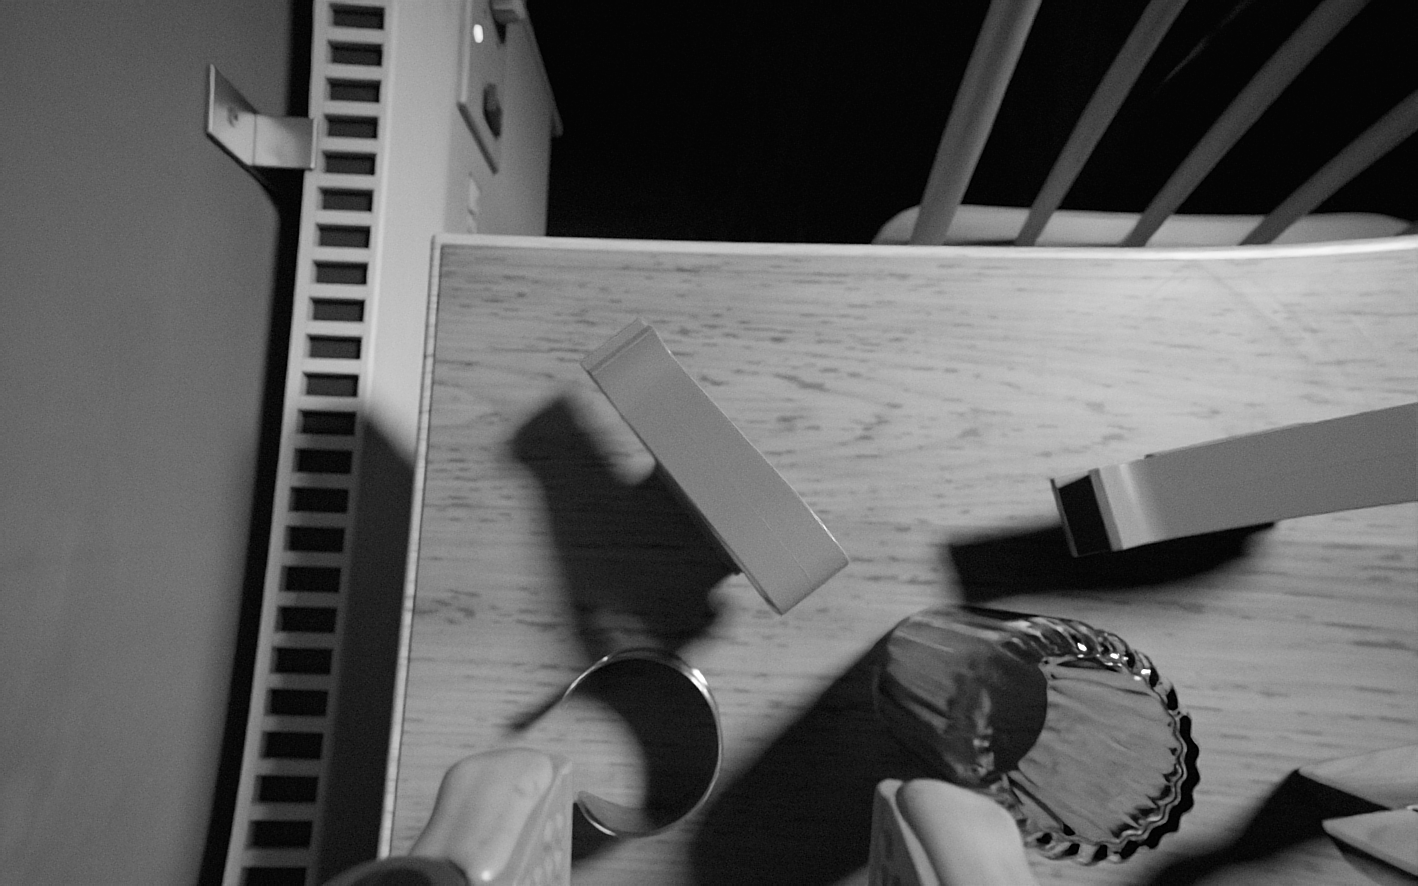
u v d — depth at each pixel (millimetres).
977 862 76
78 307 364
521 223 735
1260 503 269
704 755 315
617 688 319
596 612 323
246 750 443
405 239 495
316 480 460
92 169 374
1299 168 1102
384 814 317
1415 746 308
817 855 309
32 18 357
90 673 380
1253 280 332
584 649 321
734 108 1136
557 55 1152
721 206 1119
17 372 338
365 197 487
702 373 334
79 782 382
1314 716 312
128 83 396
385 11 493
